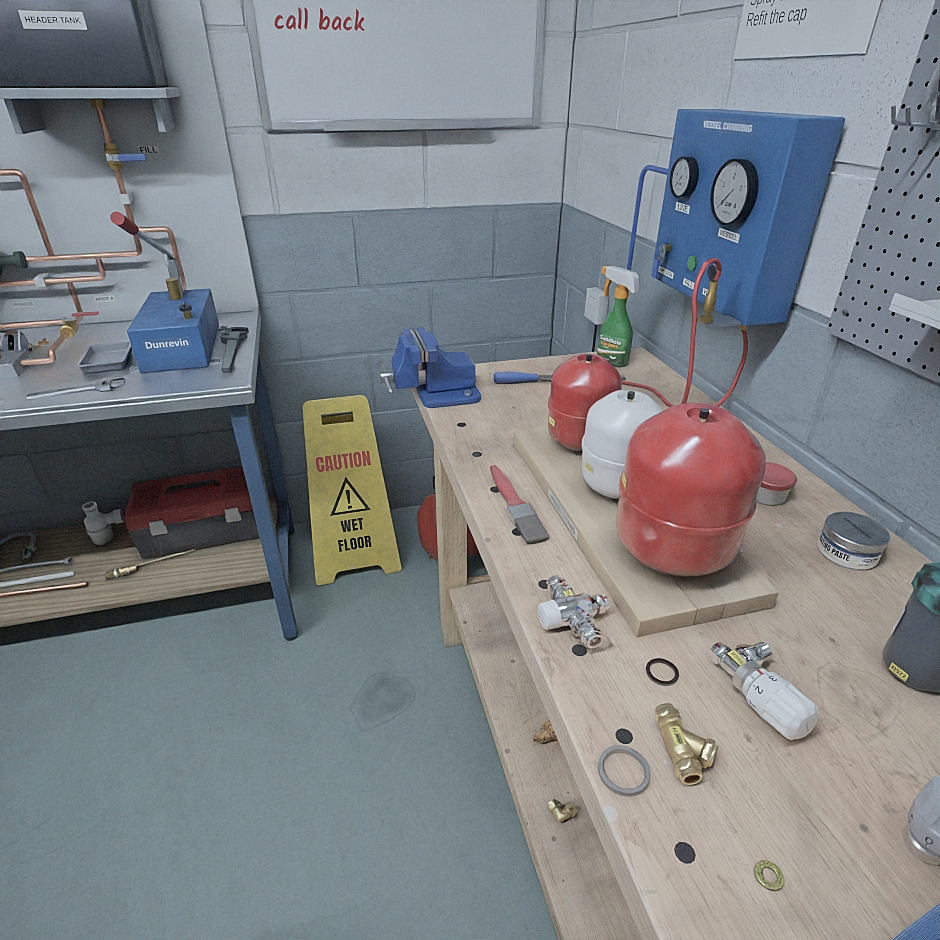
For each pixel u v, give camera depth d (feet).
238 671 5.869
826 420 3.451
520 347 7.301
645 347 5.257
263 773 5.006
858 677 2.327
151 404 4.470
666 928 1.637
